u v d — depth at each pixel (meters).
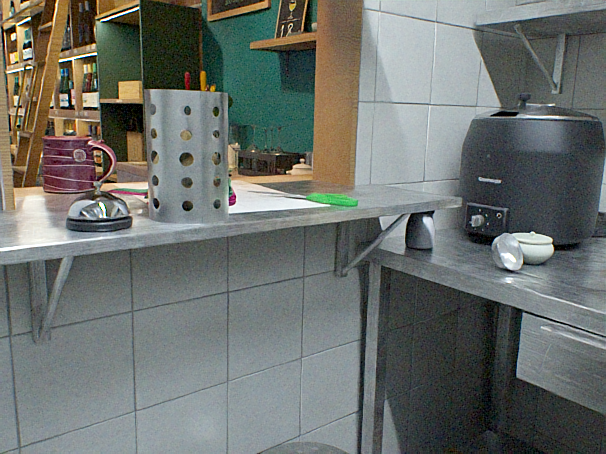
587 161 1.261
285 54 2.634
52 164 1.031
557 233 1.282
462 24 1.471
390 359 1.527
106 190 1.105
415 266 1.206
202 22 3.242
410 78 1.385
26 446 0.954
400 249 1.285
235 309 1.173
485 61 1.559
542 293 0.988
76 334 0.974
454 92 1.500
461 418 1.800
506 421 1.868
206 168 0.789
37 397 0.950
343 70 1.286
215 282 1.131
